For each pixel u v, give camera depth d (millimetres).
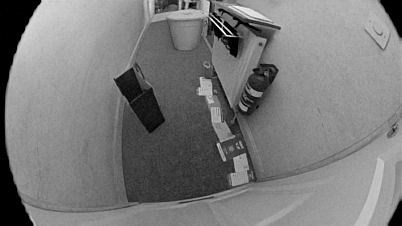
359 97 152
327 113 300
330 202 84
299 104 440
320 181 196
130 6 946
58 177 158
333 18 134
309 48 302
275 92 587
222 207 404
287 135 546
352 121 190
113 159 733
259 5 442
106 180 551
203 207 449
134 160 867
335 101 256
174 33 1307
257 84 560
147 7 1823
